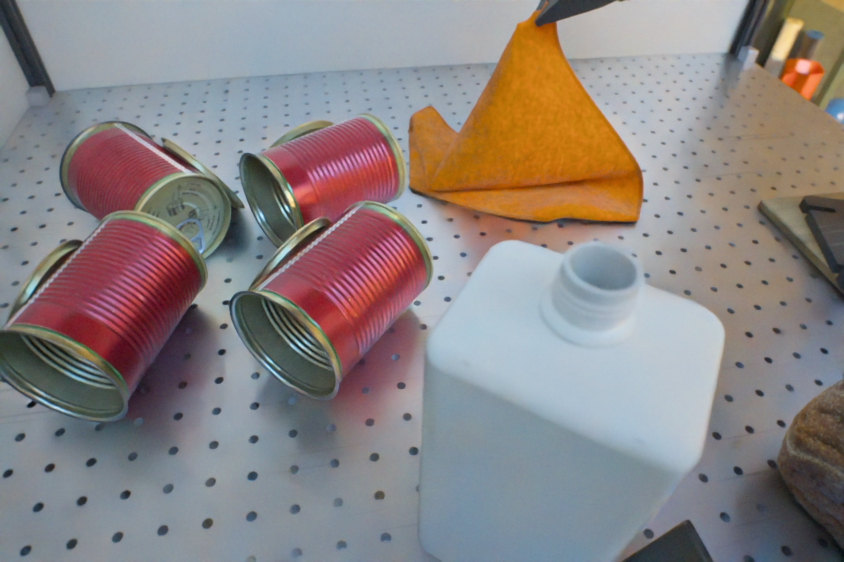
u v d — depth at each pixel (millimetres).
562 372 168
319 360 392
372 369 391
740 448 352
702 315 190
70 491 321
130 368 329
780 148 626
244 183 473
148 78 699
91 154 435
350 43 717
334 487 328
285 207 501
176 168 421
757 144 631
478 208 525
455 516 249
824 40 1990
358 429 357
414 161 570
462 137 505
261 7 666
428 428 210
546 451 178
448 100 687
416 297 410
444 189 532
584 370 166
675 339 179
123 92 688
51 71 670
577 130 498
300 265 342
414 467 339
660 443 155
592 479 175
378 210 384
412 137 607
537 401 167
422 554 302
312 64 727
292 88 702
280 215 497
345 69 740
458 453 209
